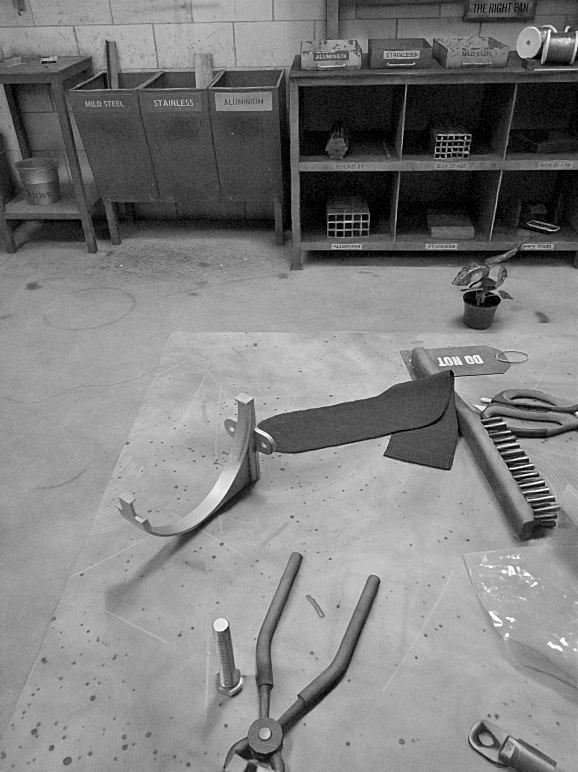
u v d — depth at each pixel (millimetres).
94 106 2850
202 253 3275
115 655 465
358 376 759
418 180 3373
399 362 782
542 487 598
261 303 2798
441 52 2667
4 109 3383
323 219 3252
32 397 2246
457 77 2550
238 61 3178
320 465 631
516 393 712
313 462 634
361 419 686
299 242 3006
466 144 2764
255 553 541
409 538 550
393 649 464
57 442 2036
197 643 472
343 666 444
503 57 2573
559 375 751
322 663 456
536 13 2982
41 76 2818
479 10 2960
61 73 2858
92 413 2159
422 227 3127
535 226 3055
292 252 3041
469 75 2543
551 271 2996
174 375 771
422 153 2858
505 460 594
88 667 458
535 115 3150
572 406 685
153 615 493
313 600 500
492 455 595
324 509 581
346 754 405
